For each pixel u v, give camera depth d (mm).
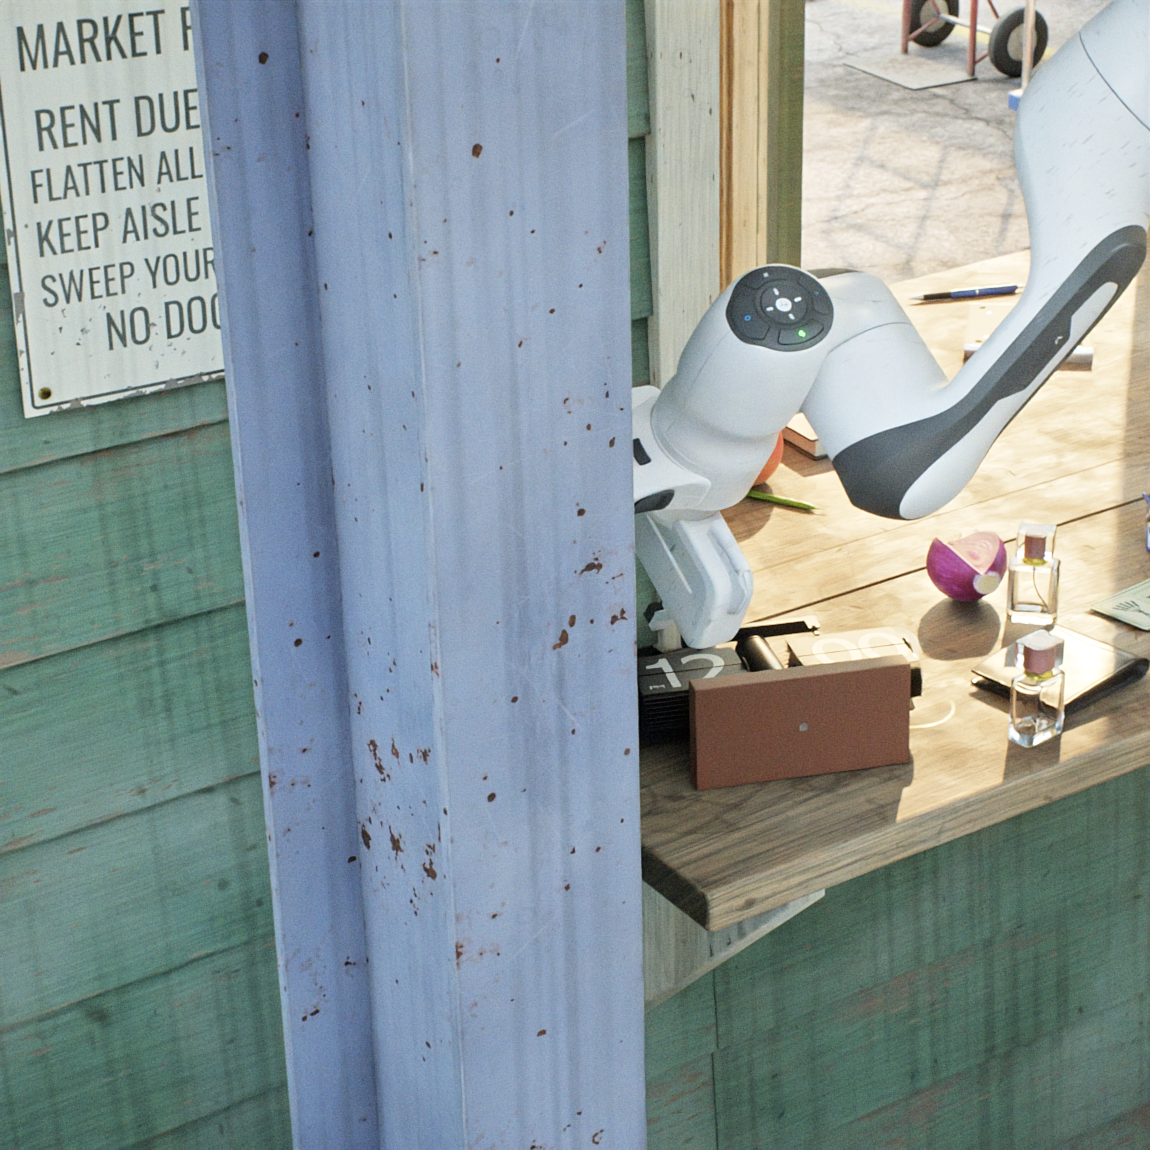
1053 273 1643
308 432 1694
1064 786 2012
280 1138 2159
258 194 1614
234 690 1975
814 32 8099
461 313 1416
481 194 1396
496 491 1472
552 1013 1641
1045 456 2558
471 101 1373
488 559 1486
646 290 2053
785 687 1955
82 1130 2039
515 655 1522
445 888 1565
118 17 1722
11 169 1717
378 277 1581
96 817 1941
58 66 1711
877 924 2475
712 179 2038
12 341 1776
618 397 1497
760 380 1668
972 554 2247
